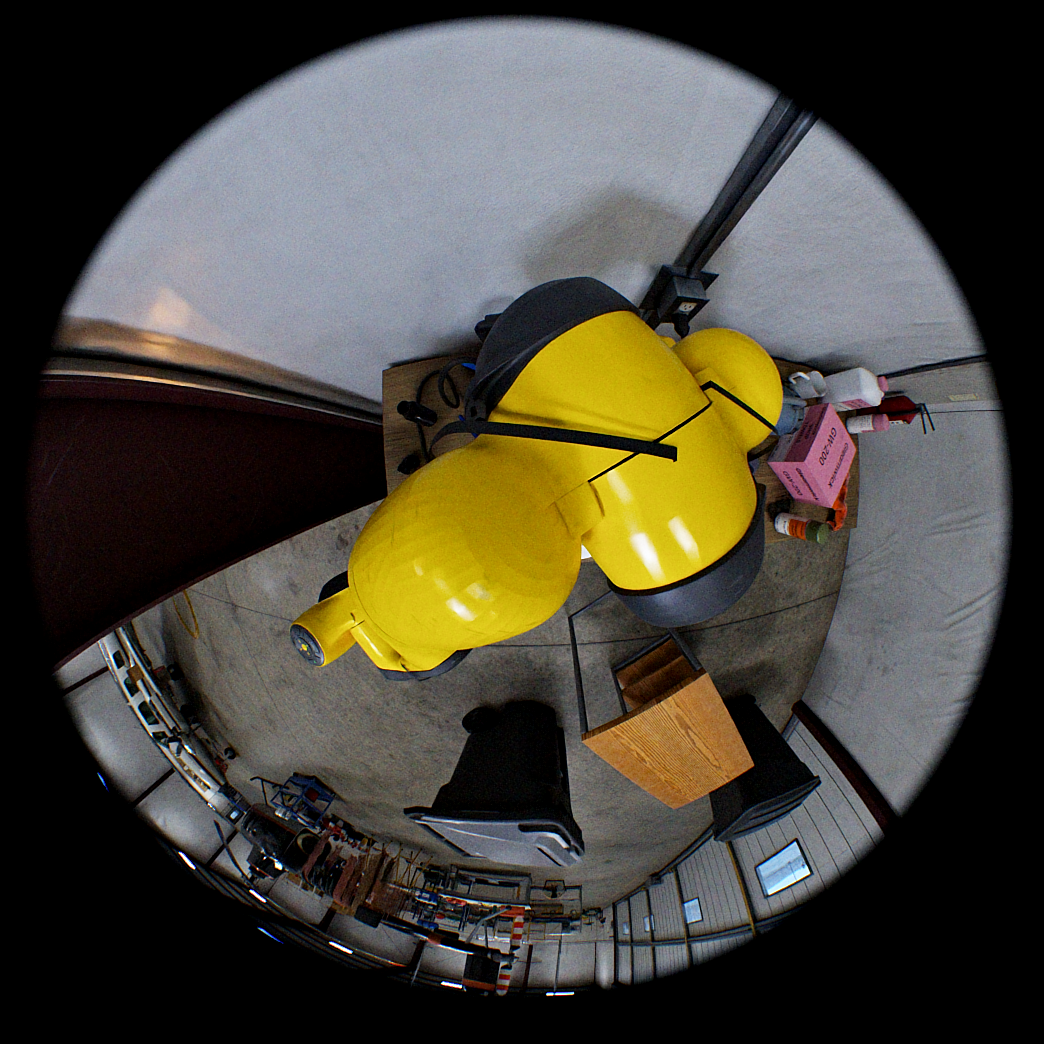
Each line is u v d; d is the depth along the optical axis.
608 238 0.329
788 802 0.580
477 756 1.395
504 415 0.129
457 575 0.096
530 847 0.747
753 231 0.214
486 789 1.108
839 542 1.473
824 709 1.284
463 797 1.063
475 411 0.162
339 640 0.328
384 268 0.364
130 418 0.209
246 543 0.577
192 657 2.740
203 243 0.118
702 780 0.801
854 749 0.663
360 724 2.172
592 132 0.124
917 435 0.618
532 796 1.010
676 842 2.198
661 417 0.109
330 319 0.479
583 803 2.072
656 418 0.109
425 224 0.280
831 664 1.410
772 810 0.600
